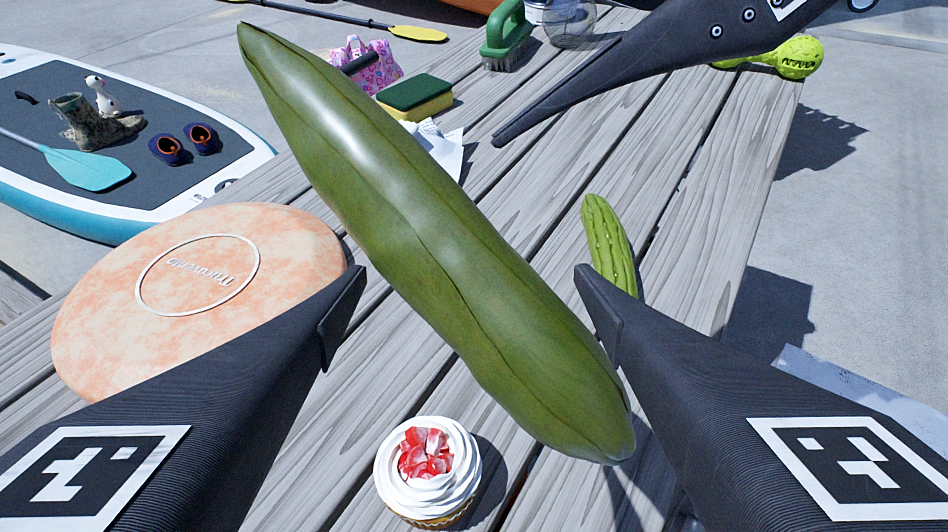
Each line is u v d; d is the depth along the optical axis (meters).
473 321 0.131
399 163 0.137
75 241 1.784
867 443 0.066
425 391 0.391
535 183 0.581
